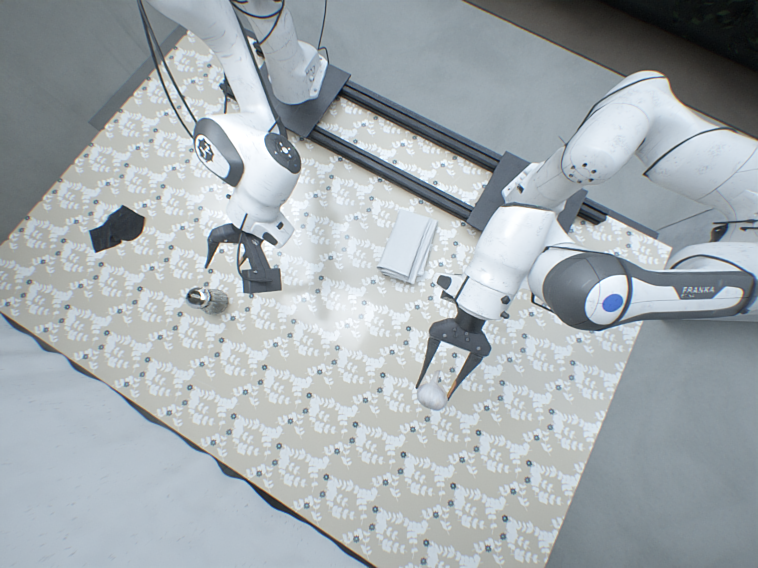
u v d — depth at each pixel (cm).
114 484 58.7
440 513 78.1
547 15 203.1
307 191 96.5
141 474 64.3
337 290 90.0
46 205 95.5
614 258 33.5
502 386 84.4
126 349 86.5
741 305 35.8
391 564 75.8
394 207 95.4
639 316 35.0
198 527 59.4
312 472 80.0
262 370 85.3
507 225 40.4
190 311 88.7
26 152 139.9
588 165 53.8
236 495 73.1
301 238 93.3
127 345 86.7
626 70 194.1
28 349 83.0
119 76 189.1
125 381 84.7
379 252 92.4
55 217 94.6
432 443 81.5
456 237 93.4
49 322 88.0
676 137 51.5
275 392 84.1
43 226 94.0
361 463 80.5
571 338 87.1
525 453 81.0
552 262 39.1
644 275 33.4
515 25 202.7
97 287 90.1
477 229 93.9
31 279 90.6
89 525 48.8
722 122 187.2
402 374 85.1
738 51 186.5
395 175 93.2
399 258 85.5
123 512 53.7
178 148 99.6
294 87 92.8
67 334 87.3
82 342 86.8
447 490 79.2
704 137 48.8
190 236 93.4
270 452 81.0
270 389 84.3
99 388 81.4
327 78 99.7
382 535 77.1
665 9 187.6
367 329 87.6
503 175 92.5
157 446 74.1
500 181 92.1
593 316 34.1
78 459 59.1
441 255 92.2
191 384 84.5
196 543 56.2
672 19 189.3
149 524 55.2
